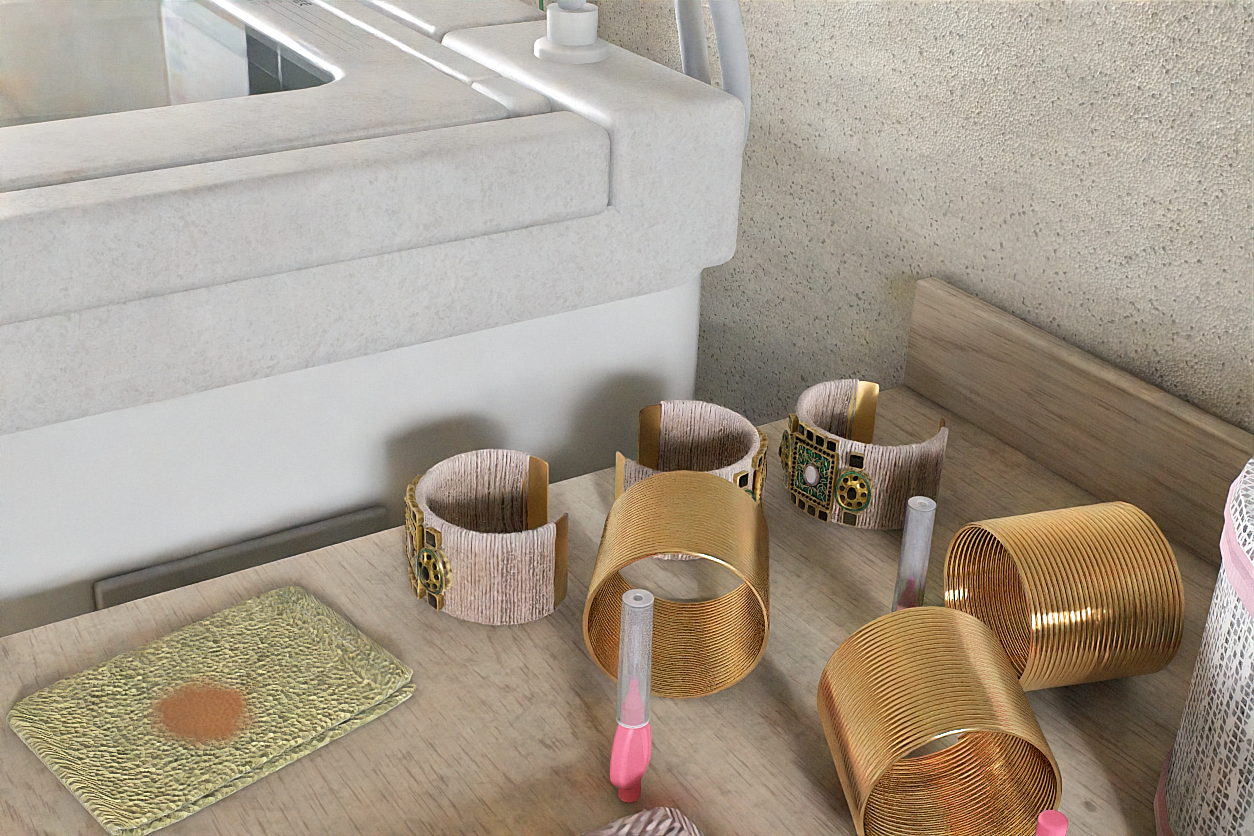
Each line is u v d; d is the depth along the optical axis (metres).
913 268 0.808
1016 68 0.715
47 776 0.519
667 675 0.577
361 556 0.647
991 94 0.732
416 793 0.518
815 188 0.863
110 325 0.620
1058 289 0.724
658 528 0.552
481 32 0.850
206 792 0.507
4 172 0.630
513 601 0.602
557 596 0.615
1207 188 0.639
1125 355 0.698
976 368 0.761
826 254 0.868
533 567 0.598
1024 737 0.461
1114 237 0.688
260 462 0.688
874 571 0.650
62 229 0.594
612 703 0.565
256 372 0.666
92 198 0.607
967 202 0.762
